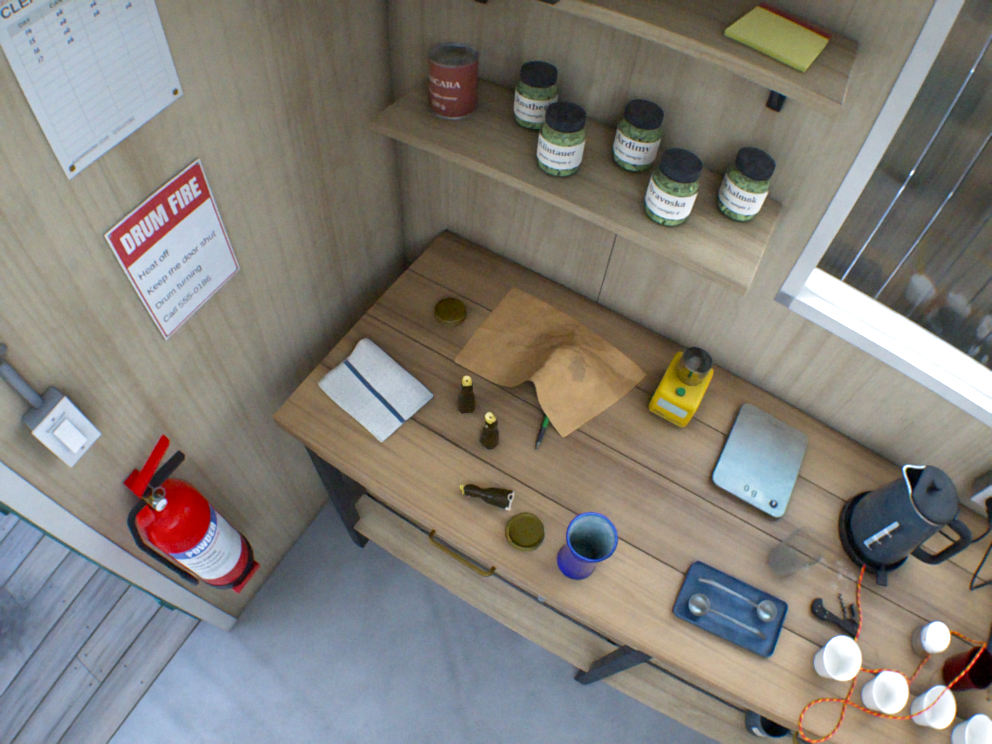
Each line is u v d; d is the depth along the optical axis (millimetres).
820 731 911
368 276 1577
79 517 990
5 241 643
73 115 646
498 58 1052
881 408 1136
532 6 932
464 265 1450
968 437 1038
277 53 912
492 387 1273
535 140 999
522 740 1664
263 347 1311
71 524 968
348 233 1394
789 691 954
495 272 1442
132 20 646
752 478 1165
